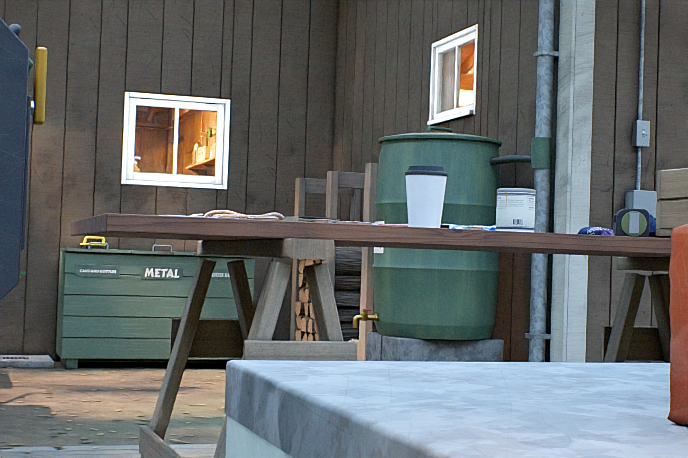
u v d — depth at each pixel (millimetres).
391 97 6954
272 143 7882
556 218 4913
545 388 475
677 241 375
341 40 7944
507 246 2435
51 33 7449
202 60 7746
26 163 1202
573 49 4858
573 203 4845
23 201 1200
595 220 4896
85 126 7504
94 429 4609
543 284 4924
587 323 4875
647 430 360
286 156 7910
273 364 540
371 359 5278
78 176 7485
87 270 7023
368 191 5901
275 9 7905
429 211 2483
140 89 7616
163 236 2561
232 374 540
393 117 6906
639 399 446
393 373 516
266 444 481
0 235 1106
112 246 7543
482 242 2418
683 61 5041
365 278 5889
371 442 356
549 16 4956
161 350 7154
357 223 2452
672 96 5021
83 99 7503
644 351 3392
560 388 477
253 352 2258
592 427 362
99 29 7543
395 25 6940
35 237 7396
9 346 7335
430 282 4976
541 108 4948
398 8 6903
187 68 7714
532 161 4951
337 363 557
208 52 7759
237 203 7800
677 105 5028
